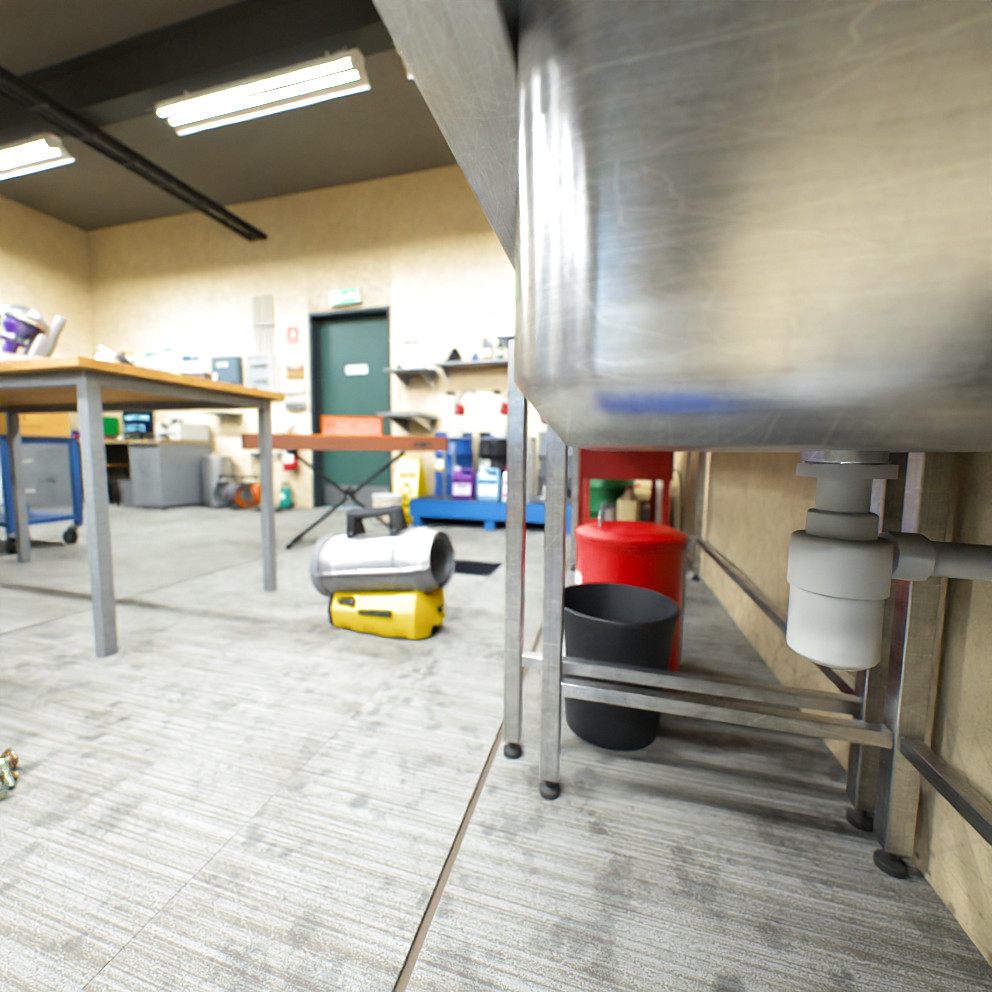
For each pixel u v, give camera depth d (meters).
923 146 0.164
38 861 0.675
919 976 0.536
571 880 0.653
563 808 0.785
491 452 3.880
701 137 0.184
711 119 0.182
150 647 1.410
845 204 0.172
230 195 4.710
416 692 1.160
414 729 1.005
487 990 0.518
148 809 0.774
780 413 0.200
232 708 1.081
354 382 4.829
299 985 0.521
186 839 0.715
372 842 0.713
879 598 0.377
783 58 0.174
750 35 0.176
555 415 0.238
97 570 1.313
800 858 0.692
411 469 4.249
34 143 3.301
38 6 2.718
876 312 0.173
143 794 0.808
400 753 0.925
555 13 0.202
